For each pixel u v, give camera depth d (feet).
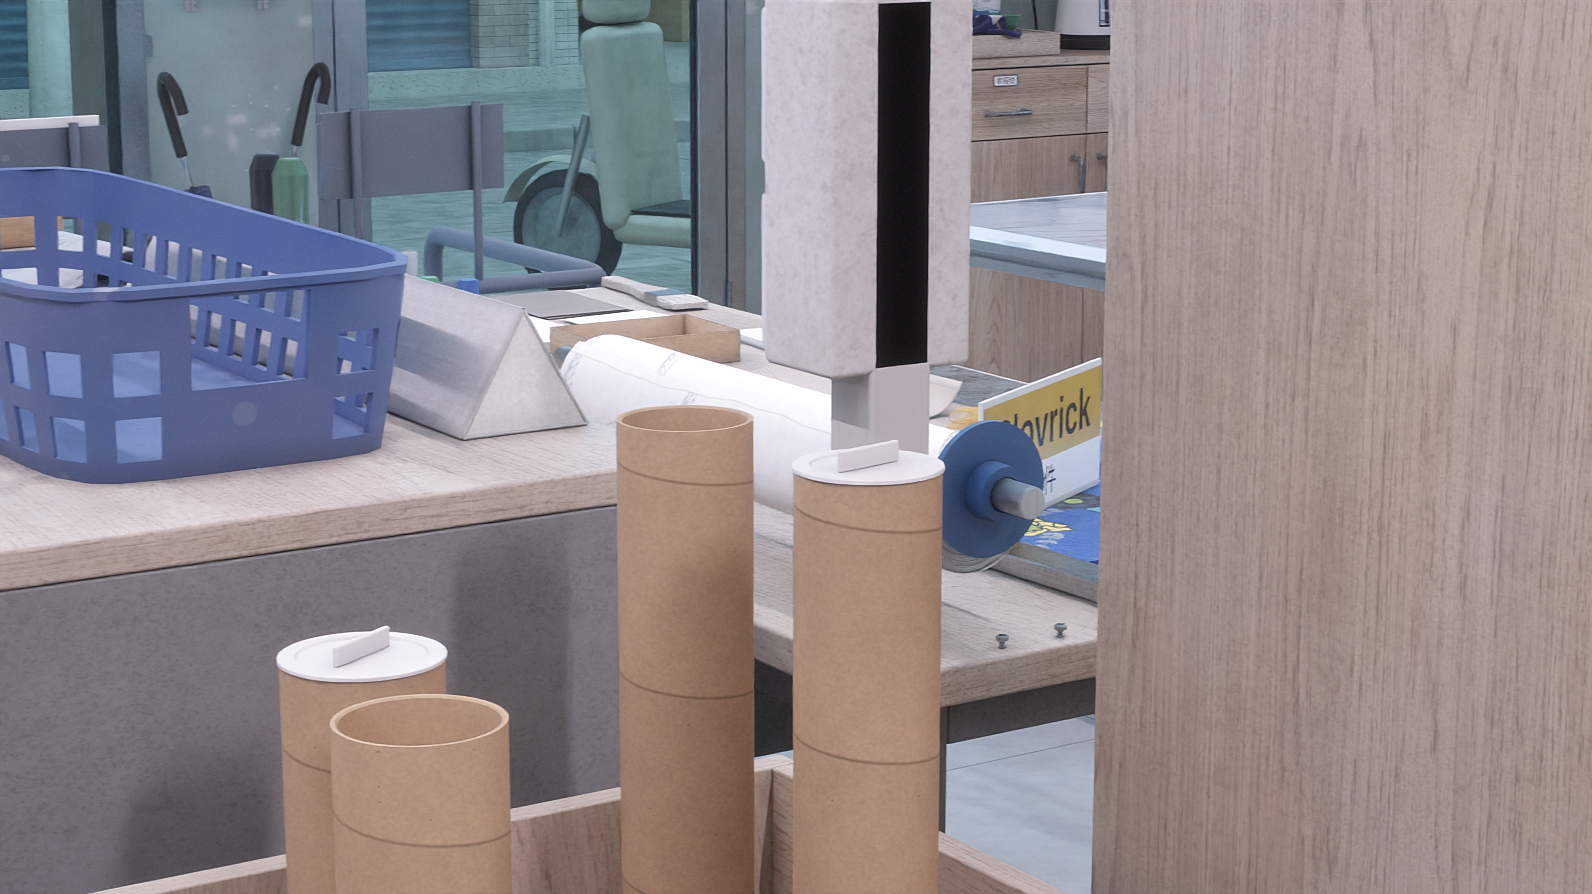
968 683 5.451
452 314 5.766
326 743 4.422
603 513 5.303
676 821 4.785
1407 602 4.610
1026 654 5.520
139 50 17.719
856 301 4.915
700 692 4.742
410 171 9.885
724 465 4.684
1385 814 4.706
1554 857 4.400
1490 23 4.323
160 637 4.857
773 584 6.018
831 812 4.384
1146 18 4.993
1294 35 4.685
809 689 4.374
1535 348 4.320
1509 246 4.341
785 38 4.912
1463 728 4.535
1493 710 4.475
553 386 5.632
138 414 5.128
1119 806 5.302
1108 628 5.272
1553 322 4.284
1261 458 4.868
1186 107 4.930
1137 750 5.239
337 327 5.291
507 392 5.577
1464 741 4.536
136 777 4.876
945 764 5.582
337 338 5.298
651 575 4.712
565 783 5.357
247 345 6.140
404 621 5.111
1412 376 4.545
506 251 10.881
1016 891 4.633
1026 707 5.672
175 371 5.137
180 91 17.331
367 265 5.634
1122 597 5.227
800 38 4.873
